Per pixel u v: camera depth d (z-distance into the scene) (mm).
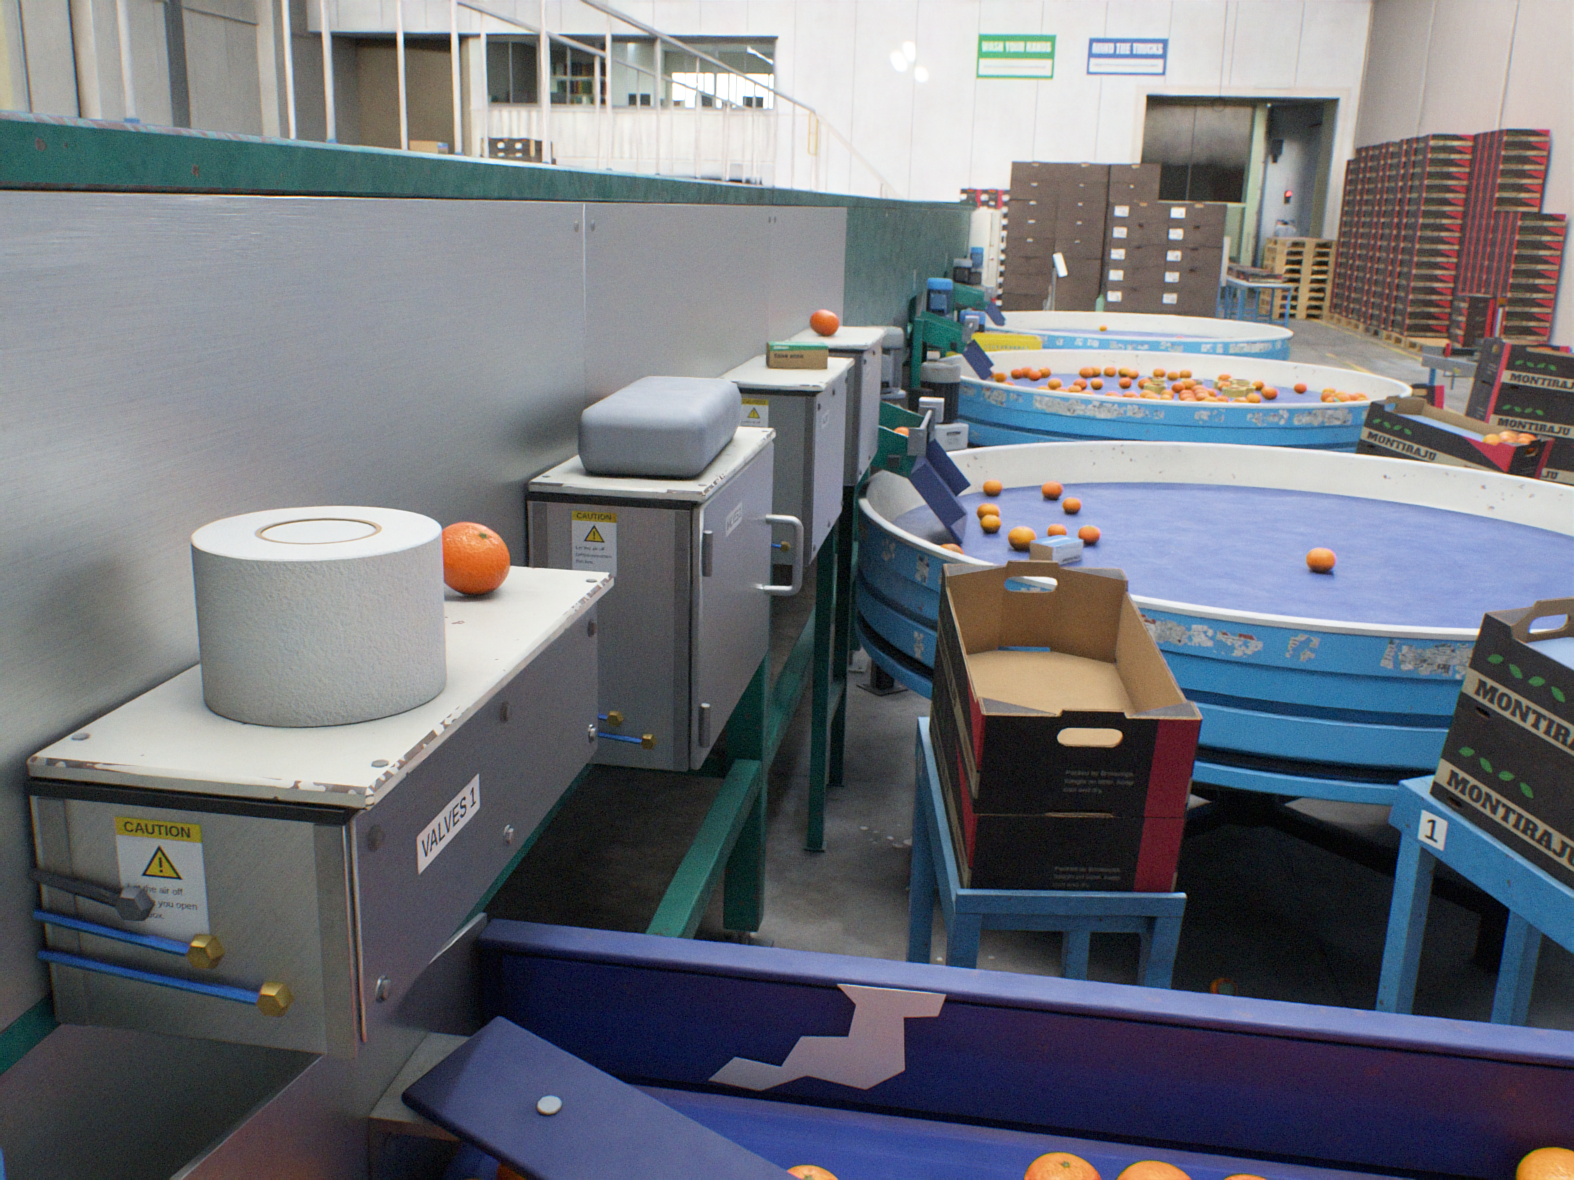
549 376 1456
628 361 1754
